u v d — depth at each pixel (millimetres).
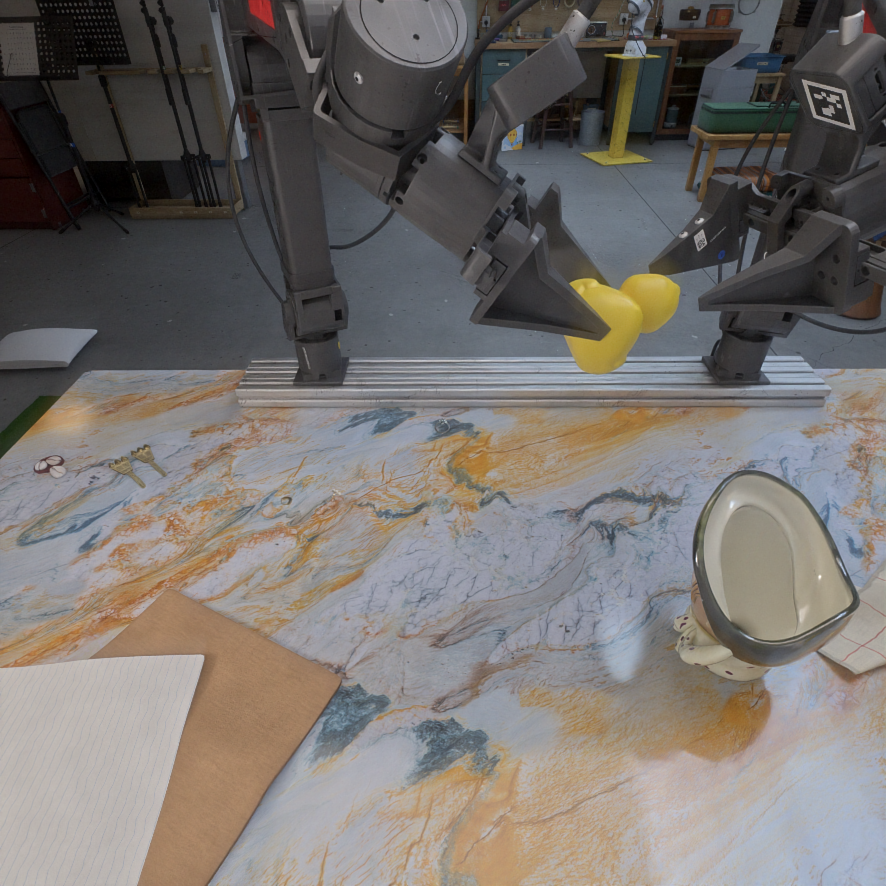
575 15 289
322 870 375
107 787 412
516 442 727
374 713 456
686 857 377
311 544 598
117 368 2372
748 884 365
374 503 644
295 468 694
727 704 457
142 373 876
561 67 286
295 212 622
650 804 402
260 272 747
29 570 577
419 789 412
